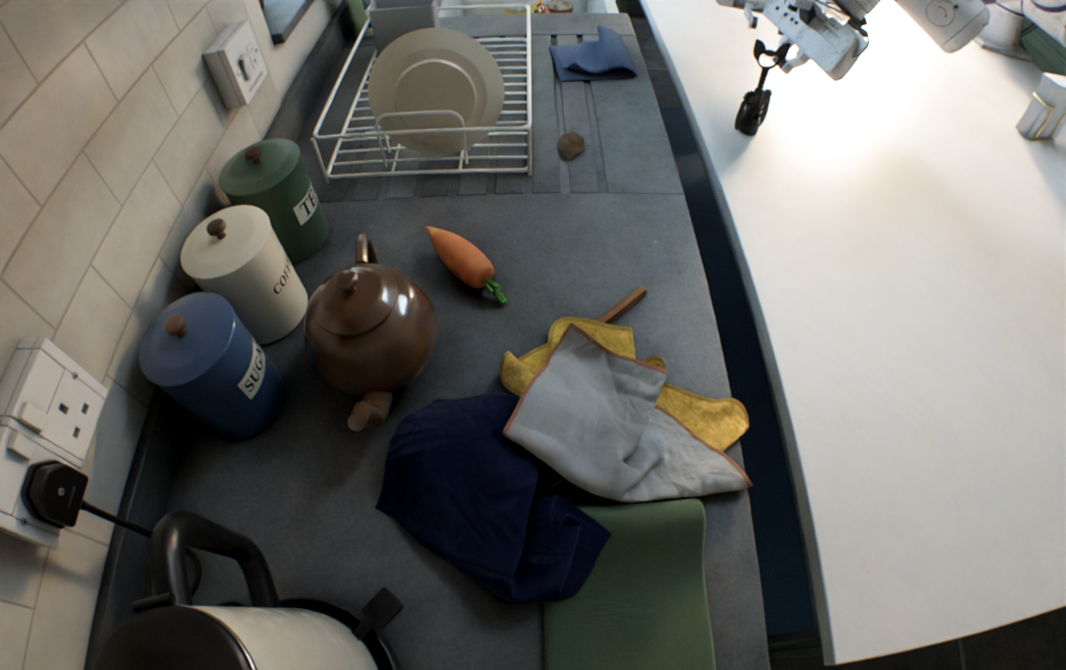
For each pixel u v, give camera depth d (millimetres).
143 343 463
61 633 347
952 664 1082
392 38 902
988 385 585
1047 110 818
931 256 705
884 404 583
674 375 571
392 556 483
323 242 694
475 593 463
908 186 790
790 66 736
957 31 558
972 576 464
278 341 617
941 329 635
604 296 630
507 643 438
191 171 569
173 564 286
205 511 508
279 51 776
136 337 486
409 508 493
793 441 574
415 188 747
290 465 534
